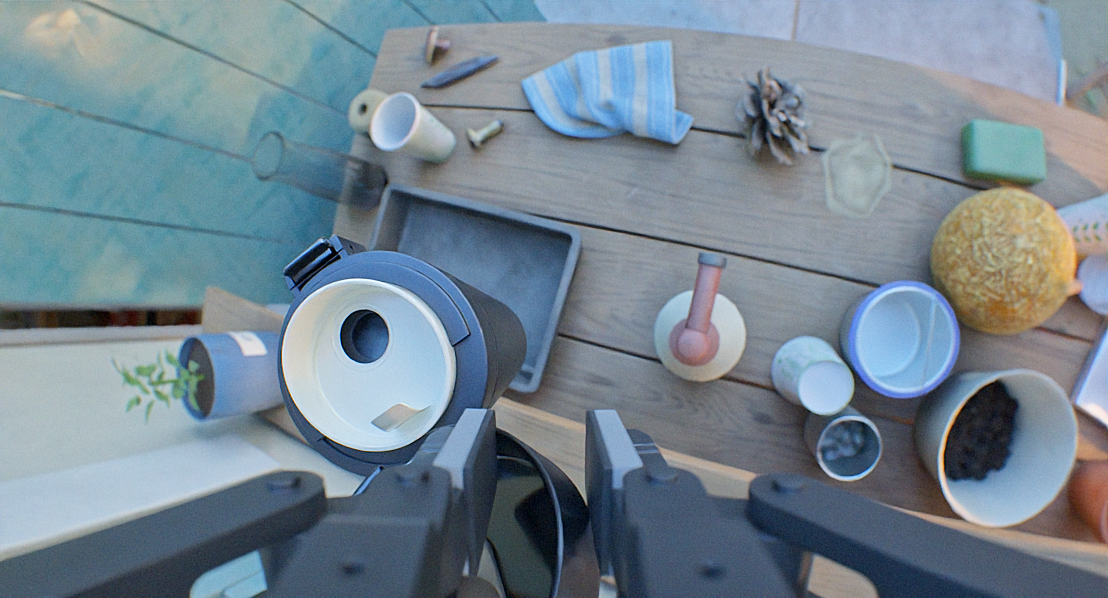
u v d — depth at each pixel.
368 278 0.135
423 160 0.673
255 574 0.283
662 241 0.597
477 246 0.633
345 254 0.137
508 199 0.625
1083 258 0.385
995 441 0.406
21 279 0.422
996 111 0.422
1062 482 0.310
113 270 0.558
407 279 0.134
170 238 0.637
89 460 0.294
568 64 0.595
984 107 0.427
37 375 0.375
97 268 0.532
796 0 1.214
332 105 0.837
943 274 0.384
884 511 0.052
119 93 0.470
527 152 0.617
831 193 0.493
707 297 0.315
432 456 0.085
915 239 0.461
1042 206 0.315
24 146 0.375
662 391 0.554
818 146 0.498
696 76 0.545
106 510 0.245
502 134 0.630
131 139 0.515
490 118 0.637
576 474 0.360
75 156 0.447
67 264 0.484
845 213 0.488
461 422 0.095
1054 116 0.394
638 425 0.563
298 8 0.679
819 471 0.491
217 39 0.570
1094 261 0.371
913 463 0.455
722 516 0.064
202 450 0.379
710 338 0.337
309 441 0.134
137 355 0.547
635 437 0.099
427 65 0.677
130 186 0.541
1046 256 0.301
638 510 0.057
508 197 0.625
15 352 0.394
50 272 0.462
